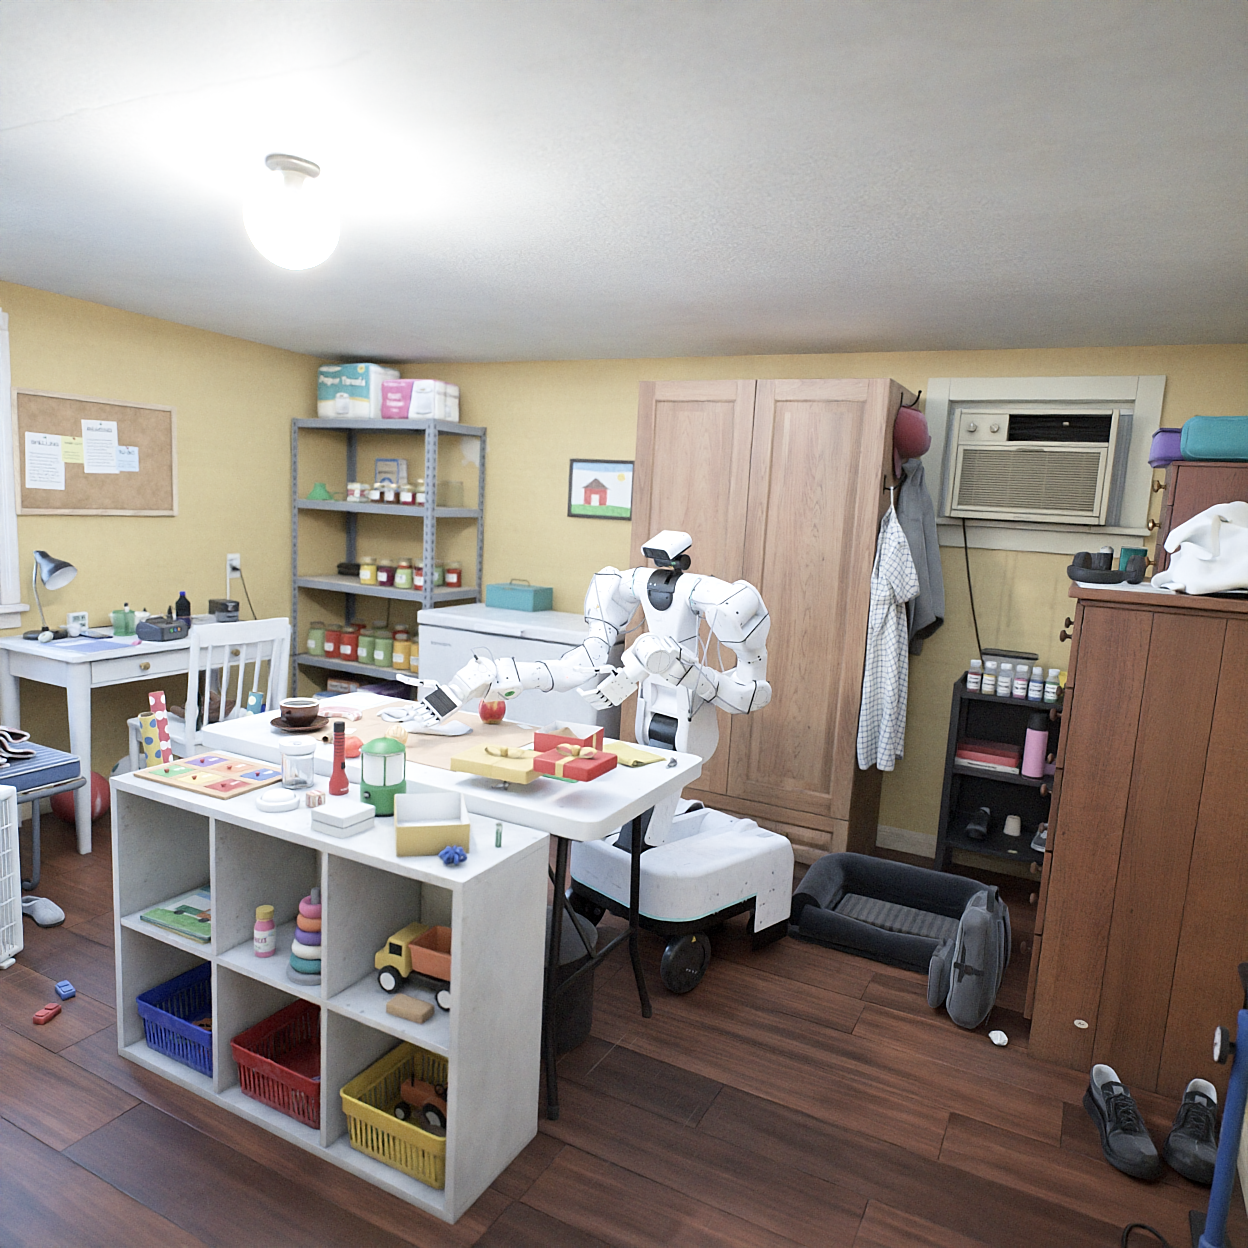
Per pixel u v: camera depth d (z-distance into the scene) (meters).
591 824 1.899
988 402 3.542
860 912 3.051
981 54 1.372
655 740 2.794
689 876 2.570
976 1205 1.889
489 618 4.020
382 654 4.551
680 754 2.430
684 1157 1.982
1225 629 2.118
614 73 1.504
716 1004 2.592
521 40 1.418
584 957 2.329
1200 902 2.199
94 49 1.537
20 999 2.436
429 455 4.244
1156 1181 1.986
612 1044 2.377
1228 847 2.160
